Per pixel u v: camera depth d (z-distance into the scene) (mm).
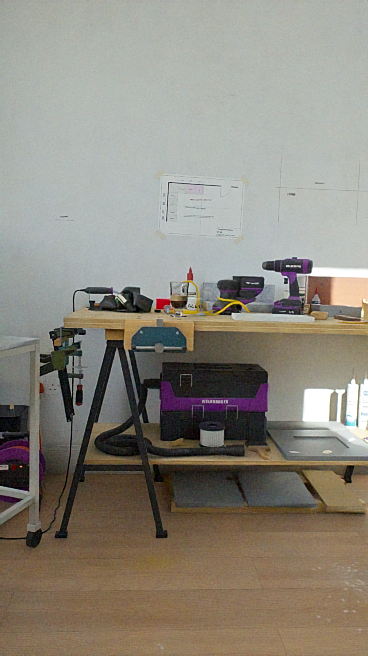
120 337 1896
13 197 2507
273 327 1901
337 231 2630
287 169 2583
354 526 2169
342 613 1603
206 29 2494
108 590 1682
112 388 2629
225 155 2556
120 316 1961
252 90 2535
